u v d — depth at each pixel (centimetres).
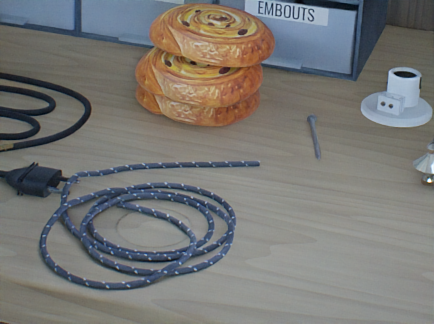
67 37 128.5
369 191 101.6
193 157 105.3
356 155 107.6
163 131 109.5
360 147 109.1
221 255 90.3
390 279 89.5
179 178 101.6
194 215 96.2
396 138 111.2
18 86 116.4
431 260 92.3
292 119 113.5
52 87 115.8
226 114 110.7
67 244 91.1
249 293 86.6
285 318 84.1
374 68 126.0
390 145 109.8
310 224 96.0
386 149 109.0
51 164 102.5
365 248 93.2
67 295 85.7
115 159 104.0
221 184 101.1
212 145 107.6
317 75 123.4
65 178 98.6
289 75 122.9
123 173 101.8
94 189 99.0
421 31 136.7
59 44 126.6
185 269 88.1
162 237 92.9
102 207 95.3
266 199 99.3
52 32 129.3
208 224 95.1
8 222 93.5
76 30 128.4
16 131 107.7
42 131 108.0
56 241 91.4
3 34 128.2
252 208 97.8
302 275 89.2
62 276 87.1
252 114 114.0
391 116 113.9
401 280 89.4
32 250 90.0
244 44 109.6
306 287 87.8
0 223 93.2
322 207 98.7
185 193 99.4
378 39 133.6
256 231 94.5
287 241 93.5
